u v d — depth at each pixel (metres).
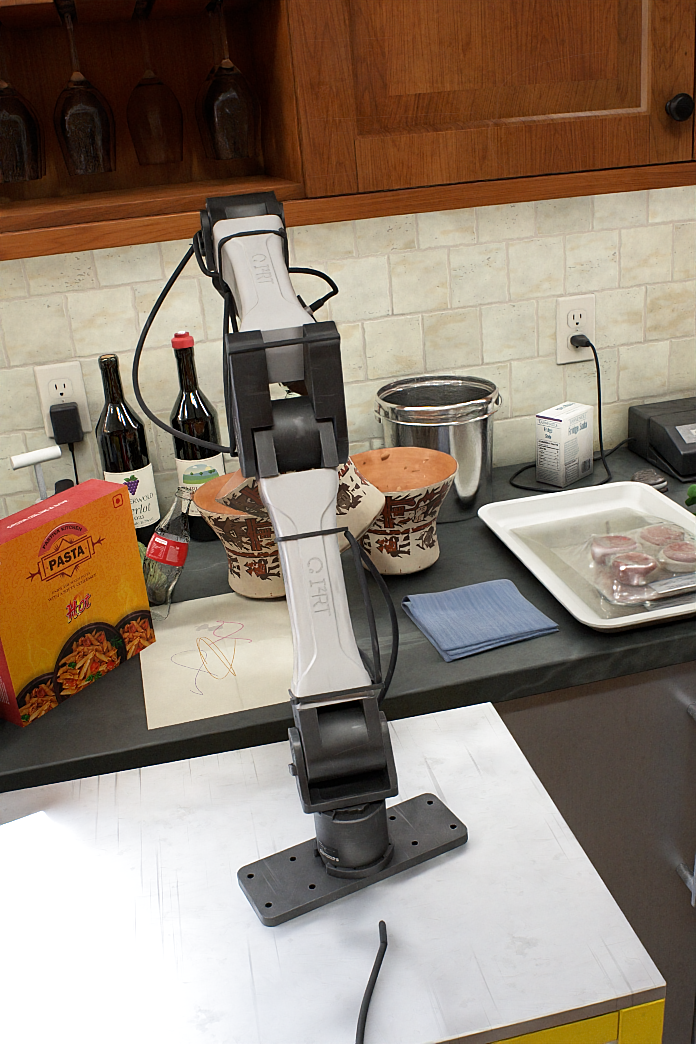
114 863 0.893
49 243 1.150
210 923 0.817
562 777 1.236
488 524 1.448
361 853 0.833
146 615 1.240
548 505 1.526
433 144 1.210
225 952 0.786
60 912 0.841
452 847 0.875
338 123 1.175
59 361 1.508
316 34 1.134
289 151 1.255
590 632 1.194
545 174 1.277
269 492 0.824
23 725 1.101
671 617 1.187
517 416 1.720
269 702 1.110
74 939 0.811
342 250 1.548
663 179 1.296
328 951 0.779
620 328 1.706
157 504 1.521
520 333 1.666
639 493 1.535
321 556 0.826
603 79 1.230
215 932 0.807
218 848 0.902
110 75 1.382
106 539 1.165
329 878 0.841
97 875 0.880
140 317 1.513
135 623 1.226
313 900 0.819
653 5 1.210
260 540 1.276
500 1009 0.715
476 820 0.908
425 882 0.841
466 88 1.196
